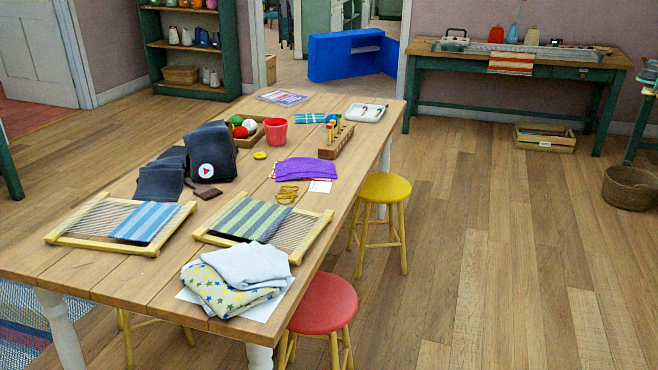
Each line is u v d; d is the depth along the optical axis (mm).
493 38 3795
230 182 1735
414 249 2639
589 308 2238
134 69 5130
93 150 3794
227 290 1161
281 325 1117
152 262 1320
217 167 1708
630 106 4013
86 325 2126
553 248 2657
